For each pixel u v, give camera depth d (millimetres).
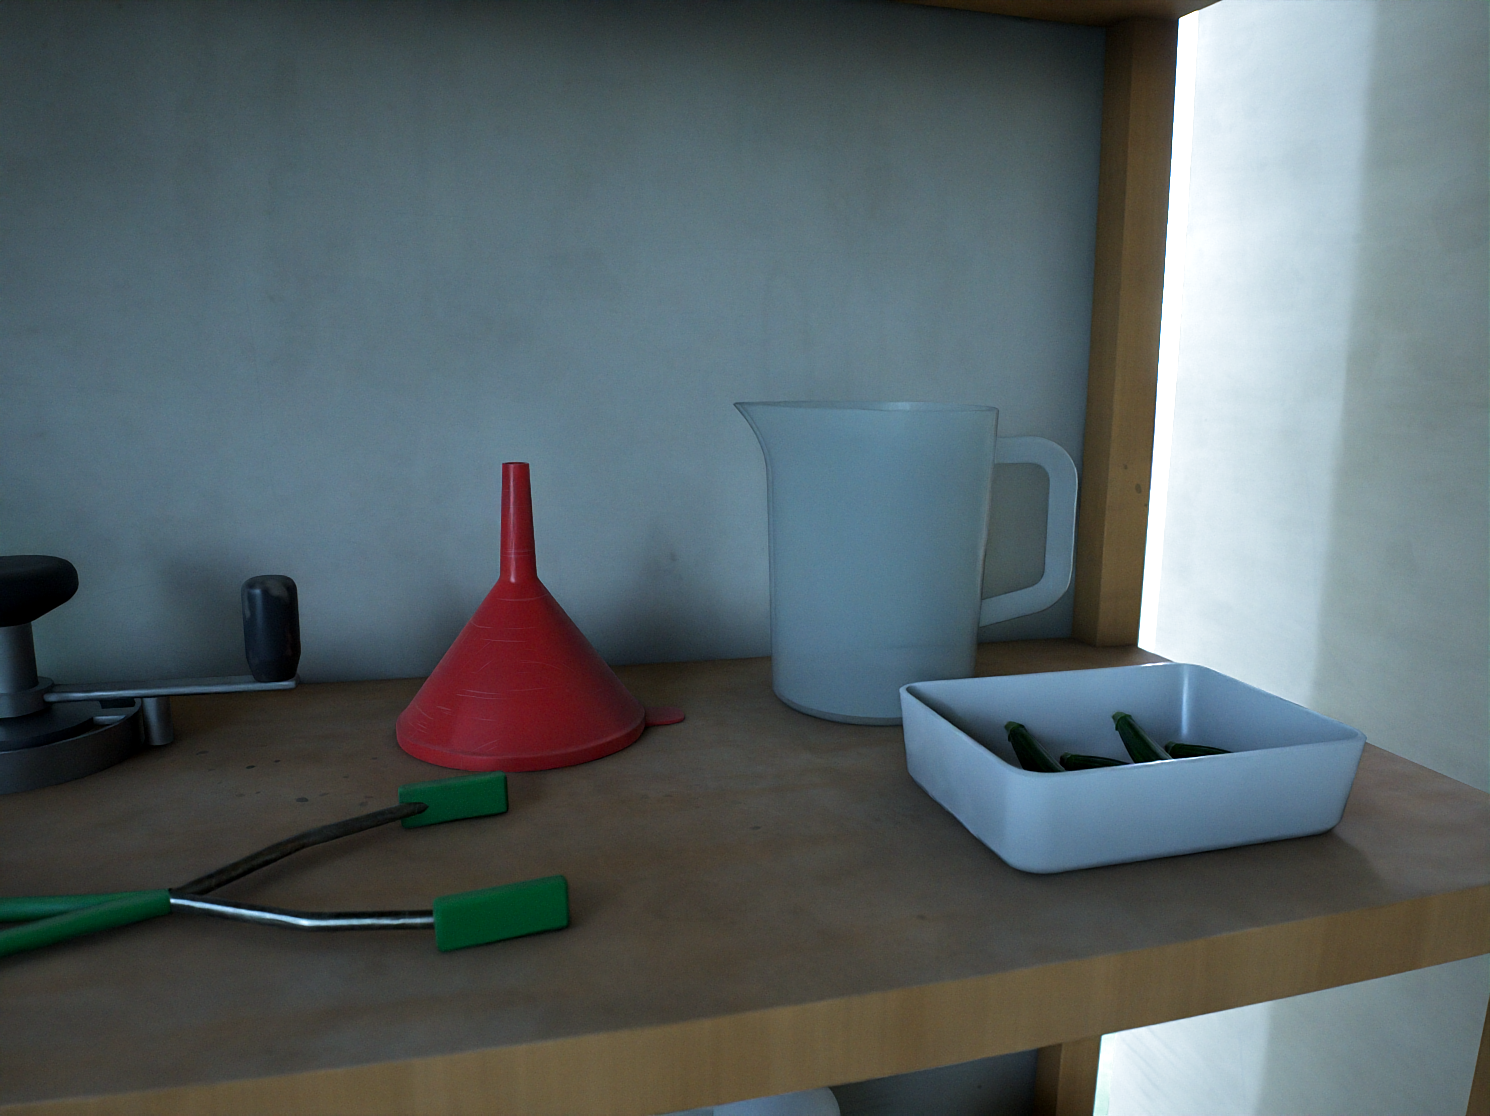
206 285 540
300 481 569
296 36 531
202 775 445
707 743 496
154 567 557
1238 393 802
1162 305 689
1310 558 739
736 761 474
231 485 560
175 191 528
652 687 580
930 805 429
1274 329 763
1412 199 643
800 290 624
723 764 470
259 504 566
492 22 554
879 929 333
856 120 615
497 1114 275
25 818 398
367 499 580
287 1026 277
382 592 591
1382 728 683
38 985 290
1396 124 650
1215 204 816
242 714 524
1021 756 439
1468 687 620
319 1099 261
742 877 367
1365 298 683
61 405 531
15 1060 258
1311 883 363
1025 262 658
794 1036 294
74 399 533
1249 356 789
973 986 307
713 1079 290
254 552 569
